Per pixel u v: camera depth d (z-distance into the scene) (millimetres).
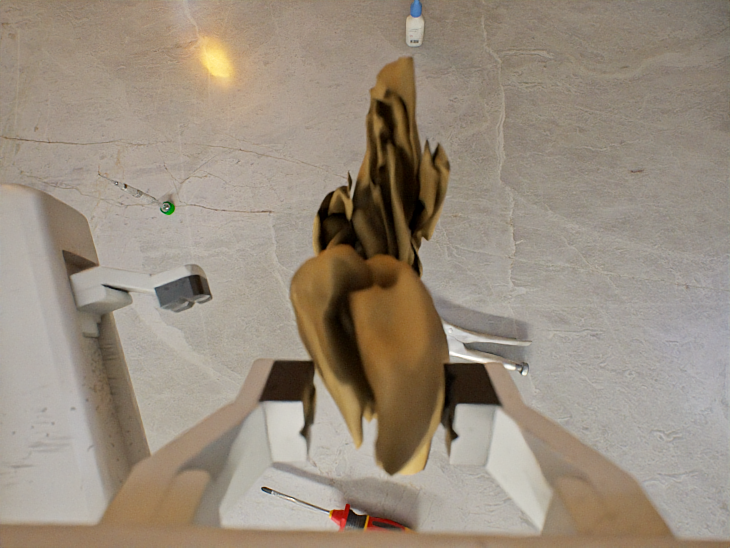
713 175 505
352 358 80
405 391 57
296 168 566
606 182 518
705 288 486
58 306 140
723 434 460
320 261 74
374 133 129
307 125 574
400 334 66
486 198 531
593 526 53
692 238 497
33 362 134
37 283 140
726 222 495
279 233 554
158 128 599
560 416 481
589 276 502
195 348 541
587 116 534
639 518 54
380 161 134
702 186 505
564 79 545
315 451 505
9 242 143
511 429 74
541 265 510
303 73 588
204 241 563
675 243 498
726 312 480
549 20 560
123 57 625
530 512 73
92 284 149
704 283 487
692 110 521
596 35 550
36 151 615
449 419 87
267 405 78
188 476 60
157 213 578
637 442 468
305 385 83
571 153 528
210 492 60
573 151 529
